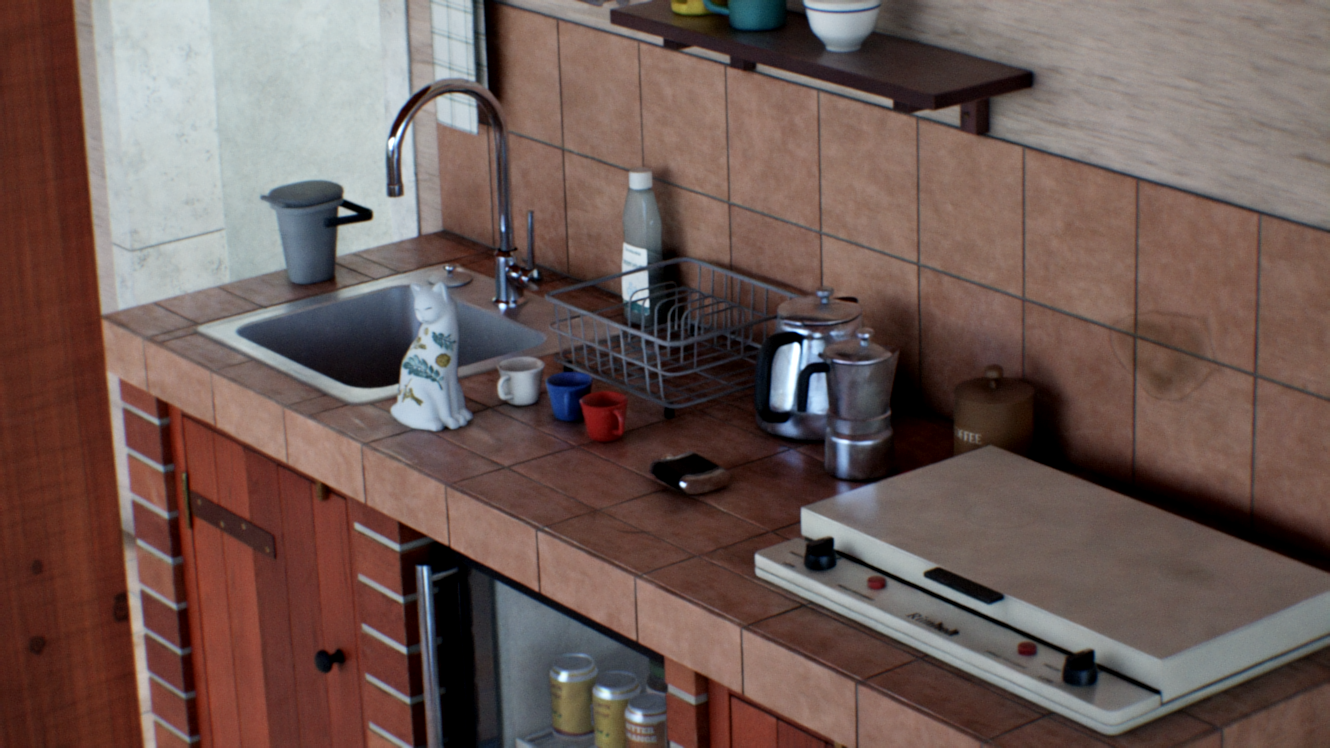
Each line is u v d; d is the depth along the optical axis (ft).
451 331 13.979
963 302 13.761
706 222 15.104
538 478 13.512
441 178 16.877
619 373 14.734
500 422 14.171
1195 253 12.573
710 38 13.876
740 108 14.695
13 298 8.280
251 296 16.007
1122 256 12.910
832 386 13.288
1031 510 12.415
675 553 12.690
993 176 13.422
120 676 8.769
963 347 13.829
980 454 13.003
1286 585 11.638
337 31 22.124
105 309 20.544
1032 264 13.354
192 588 15.975
